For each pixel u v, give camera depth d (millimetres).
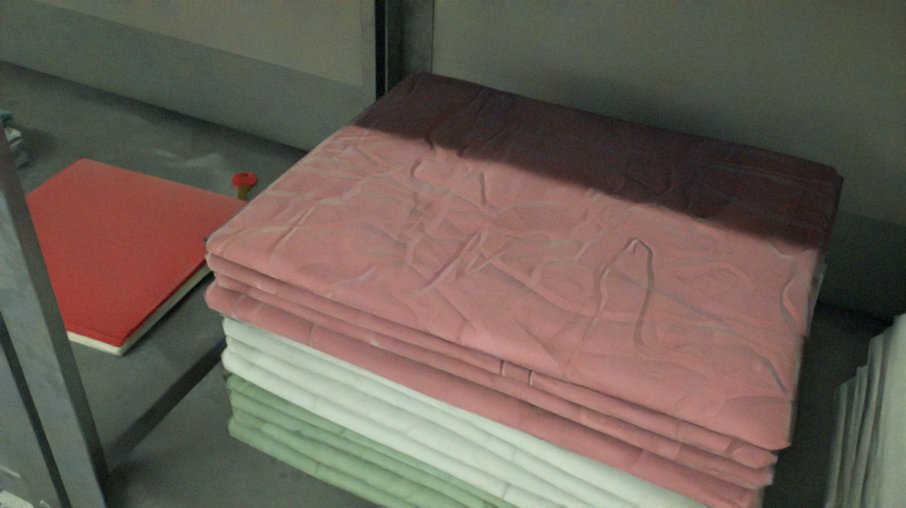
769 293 453
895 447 479
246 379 537
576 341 412
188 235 737
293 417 541
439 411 473
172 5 871
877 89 624
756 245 490
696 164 559
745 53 650
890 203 665
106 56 954
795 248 491
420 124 585
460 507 510
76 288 674
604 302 437
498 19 722
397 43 762
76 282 680
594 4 679
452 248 473
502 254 472
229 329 522
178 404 604
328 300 453
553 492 453
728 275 462
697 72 674
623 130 592
